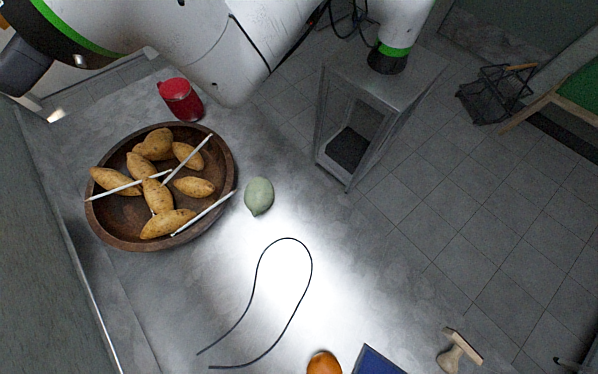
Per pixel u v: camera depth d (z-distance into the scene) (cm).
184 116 60.8
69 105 181.5
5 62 23.4
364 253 49.6
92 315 37.9
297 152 60.6
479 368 41.1
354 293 46.2
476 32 197.7
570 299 124.0
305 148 165.2
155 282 46.9
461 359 41.6
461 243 136.6
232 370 40.7
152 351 41.9
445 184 153.4
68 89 188.7
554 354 113.4
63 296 35.7
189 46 23.0
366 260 48.9
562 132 164.2
